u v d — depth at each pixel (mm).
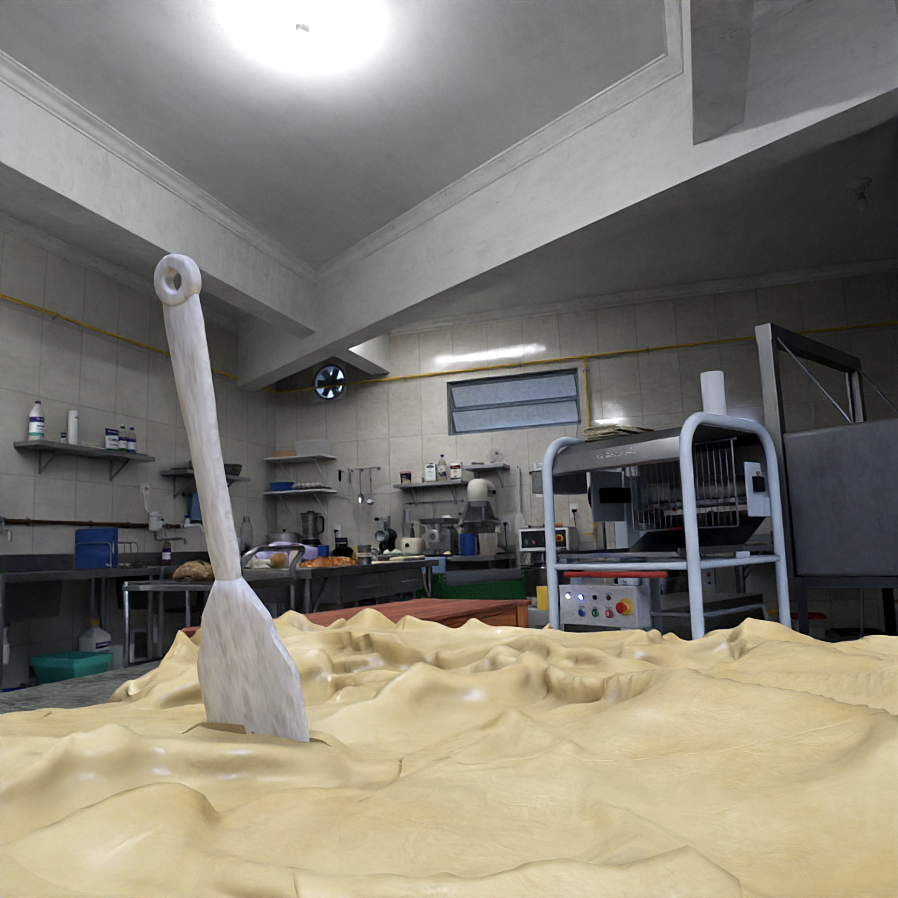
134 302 5295
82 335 4793
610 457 2521
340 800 250
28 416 4335
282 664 312
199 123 3407
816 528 2700
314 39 2865
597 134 3375
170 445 5570
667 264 5422
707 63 2431
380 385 6735
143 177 3687
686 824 214
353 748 329
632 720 319
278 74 3075
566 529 5488
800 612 2730
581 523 5978
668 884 148
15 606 3571
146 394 5354
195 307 299
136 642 5053
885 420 2536
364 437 6727
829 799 204
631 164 3210
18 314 4310
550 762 284
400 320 4749
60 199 3204
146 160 3656
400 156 3794
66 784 270
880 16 2387
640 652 510
